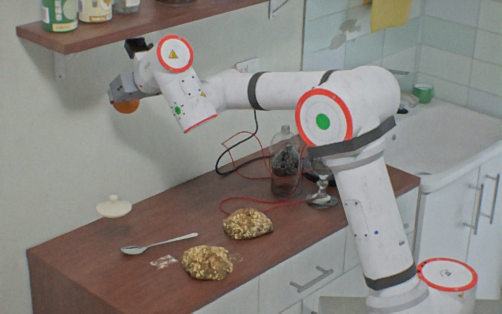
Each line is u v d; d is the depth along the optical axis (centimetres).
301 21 258.1
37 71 195.9
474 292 171.7
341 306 200.1
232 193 234.0
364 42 283.4
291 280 213.9
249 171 245.9
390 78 162.5
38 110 199.3
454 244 272.9
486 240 289.8
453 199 262.9
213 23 231.7
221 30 234.7
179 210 224.9
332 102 152.4
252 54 246.7
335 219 223.2
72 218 216.5
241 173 244.6
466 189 267.3
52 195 209.7
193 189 235.3
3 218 201.3
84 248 207.3
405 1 278.7
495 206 286.8
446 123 302.5
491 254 296.3
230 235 213.3
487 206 282.2
